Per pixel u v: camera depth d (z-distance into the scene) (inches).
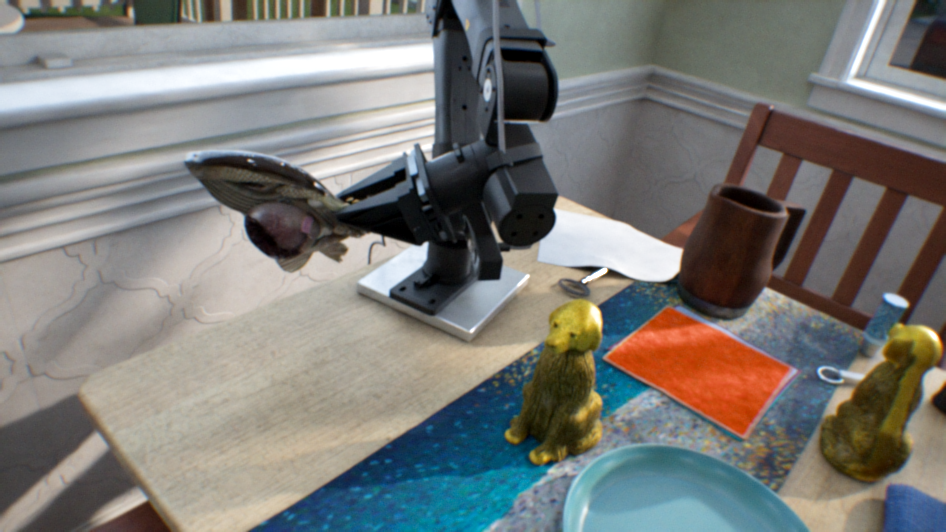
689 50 82.47
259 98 43.01
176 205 42.15
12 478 41.60
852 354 35.60
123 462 23.66
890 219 51.91
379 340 31.30
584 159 83.28
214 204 44.01
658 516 23.71
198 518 21.53
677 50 83.52
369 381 28.65
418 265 36.61
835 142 53.14
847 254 77.06
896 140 69.26
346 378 28.62
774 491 25.86
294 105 45.38
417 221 26.16
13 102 32.60
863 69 73.28
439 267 34.15
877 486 27.07
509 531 22.56
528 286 37.56
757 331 36.37
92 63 38.73
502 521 22.93
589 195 89.01
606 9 71.98
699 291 36.50
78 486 45.85
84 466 45.52
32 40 36.63
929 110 66.11
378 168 55.29
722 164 84.06
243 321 31.14
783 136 55.52
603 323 35.00
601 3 70.67
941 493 27.17
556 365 24.23
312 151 48.80
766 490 24.38
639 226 95.32
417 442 25.72
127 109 36.12
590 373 24.38
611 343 33.46
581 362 24.18
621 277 39.99
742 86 79.44
